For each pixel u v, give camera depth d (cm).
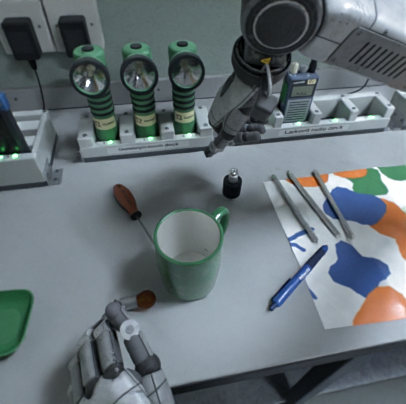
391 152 62.1
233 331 38.2
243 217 50.1
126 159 58.6
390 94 77.3
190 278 35.3
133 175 55.8
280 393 96.0
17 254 44.5
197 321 38.8
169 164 58.0
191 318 39.1
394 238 48.0
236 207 51.4
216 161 58.9
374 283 42.9
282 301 39.6
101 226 48.1
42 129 54.0
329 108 65.7
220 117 41.0
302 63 73.4
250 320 39.1
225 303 40.5
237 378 36.1
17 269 42.9
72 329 37.8
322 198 53.1
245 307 40.2
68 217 49.1
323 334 38.2
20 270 42.8
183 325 38.5
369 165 59.3
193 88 49.7
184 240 42.8
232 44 67.2
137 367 26.3
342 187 55.1
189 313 39.5
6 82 64.4
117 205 51.0
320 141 63.9
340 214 49.9
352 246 46.8
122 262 44.1
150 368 26.2
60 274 42.6
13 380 34.1
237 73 34.3
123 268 43.4
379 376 99.9
